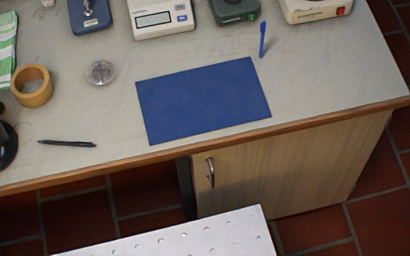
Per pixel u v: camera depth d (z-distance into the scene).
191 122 1.308
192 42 1.415
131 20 1.391
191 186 1.669
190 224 1.269
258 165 1.521
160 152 1.279
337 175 1.737
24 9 1.478
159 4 1.395
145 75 1.373
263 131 1.299
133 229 2.030
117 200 2.080
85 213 2.059
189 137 1.295
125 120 1.318
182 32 1.430
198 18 1.449
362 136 1.522
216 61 1.388
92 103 1.340
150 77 1.370
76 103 1.341
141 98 1.339
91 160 1.273
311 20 1.425
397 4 2.485
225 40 1.416
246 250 1.240
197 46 1.409
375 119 1.447
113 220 2.048
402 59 2.346
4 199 2.086
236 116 1.313
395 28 2.422
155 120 1.312
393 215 2.035
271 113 1.320
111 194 2.094
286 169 1.593
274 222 2.036
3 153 1.259
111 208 2.069
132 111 1.328
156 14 1.393
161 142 1.287
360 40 1.412
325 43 1.409
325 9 1.397
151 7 1.393
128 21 1.449
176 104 1.330
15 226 2.037
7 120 1.323
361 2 1.470
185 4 1.401
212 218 1.275
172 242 1.250
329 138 1.480
